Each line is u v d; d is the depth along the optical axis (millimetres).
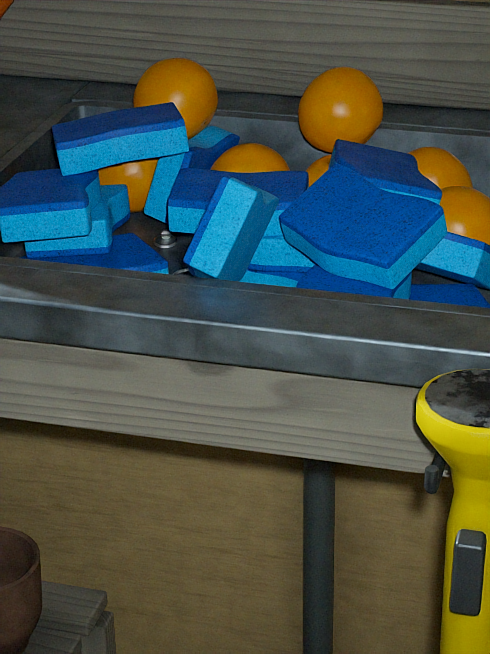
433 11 1270
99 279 1008
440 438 854
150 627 1686
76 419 1047
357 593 1588
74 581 1686
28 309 983
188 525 1609
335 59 1312
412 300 974
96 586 1681
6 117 1302
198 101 1246
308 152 1293
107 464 1602
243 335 948
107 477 1610
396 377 932
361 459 999
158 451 1577
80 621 1553
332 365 941
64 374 1033
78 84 1381
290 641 1641
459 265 1061
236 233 1002
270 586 1615
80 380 1032
